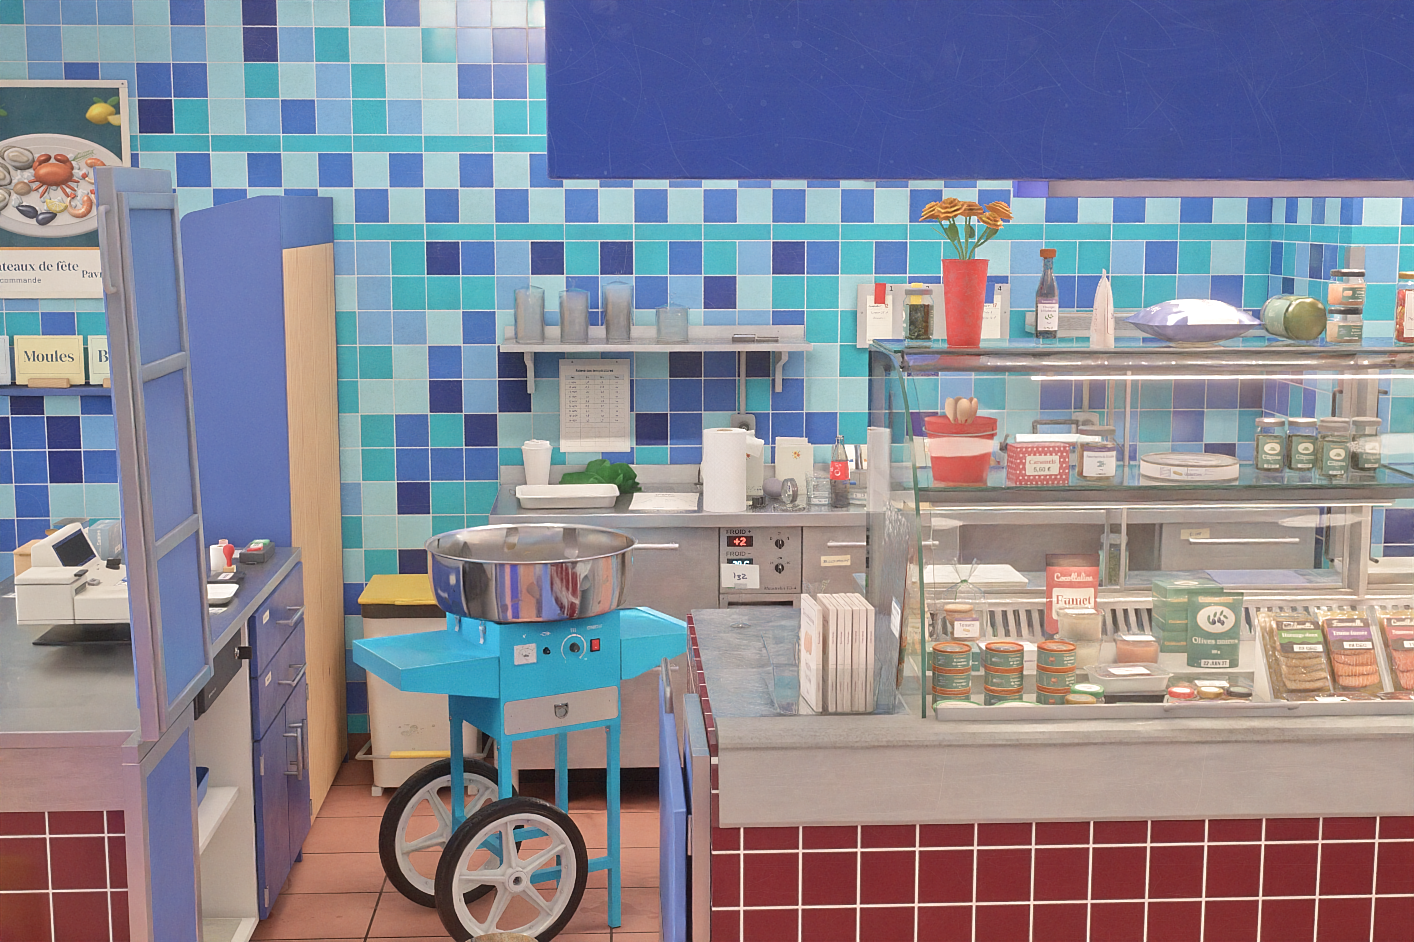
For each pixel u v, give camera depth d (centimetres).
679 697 533.2
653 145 99.1
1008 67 99.5
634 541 447.3
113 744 315.0
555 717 436.1
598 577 428.1
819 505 537.9
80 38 553.4
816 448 583.3
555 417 577.5
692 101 98.9
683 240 571.6
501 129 563.8
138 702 304.9
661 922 395.5
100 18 552.9
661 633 452.3
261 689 424.1
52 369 561.4
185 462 332.1
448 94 561.5
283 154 561.5
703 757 311.3
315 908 465.7
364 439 575.4
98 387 560.8
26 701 332.9
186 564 329.6
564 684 436.5
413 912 463.1
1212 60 100.0
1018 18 99.1
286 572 461.1
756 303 575.7
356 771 578.2
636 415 578.8
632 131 98.9
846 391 581.2
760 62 98.8
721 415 580.2
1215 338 365.8
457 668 421.6
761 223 572.1
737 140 99.3
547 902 438.7
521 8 558.9
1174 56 99.9
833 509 530.9
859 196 572.5
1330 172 101.2
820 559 529.5
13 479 571.4
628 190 568.5
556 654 434.4
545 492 549.5
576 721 439.2
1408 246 518.0
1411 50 100.5
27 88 553.7
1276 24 99.9
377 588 554.9
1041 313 365.5
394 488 578.1
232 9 554.5
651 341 561.9
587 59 98.3
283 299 477.4
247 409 480.1
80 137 556.6
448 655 427.9
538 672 432.5
